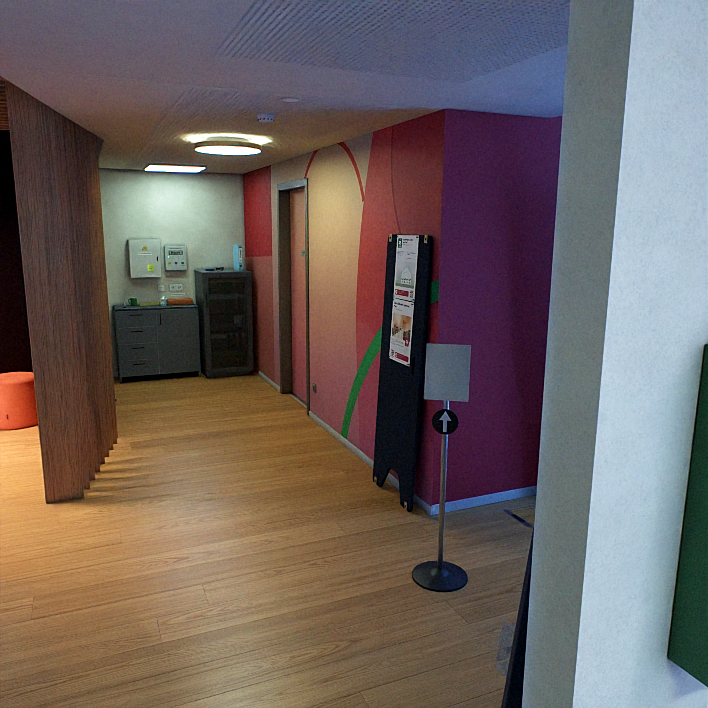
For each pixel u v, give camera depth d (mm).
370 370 4864
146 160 6550
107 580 3345
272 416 6284
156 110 3755
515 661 1118
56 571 3429
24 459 5078
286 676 2637
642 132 710
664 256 759
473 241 3875
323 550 3672
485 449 4213
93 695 2523
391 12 2032
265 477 4743
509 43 2360
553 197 4051
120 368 7516
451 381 3175
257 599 3183
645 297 759
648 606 869
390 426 4390
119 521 4018
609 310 740
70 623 2980
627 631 861
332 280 5463
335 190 5252
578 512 807
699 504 837
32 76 2927
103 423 5082
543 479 866
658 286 764
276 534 3860
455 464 4137
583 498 797
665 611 886
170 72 2834
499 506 4272
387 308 4395
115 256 7655
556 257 811
